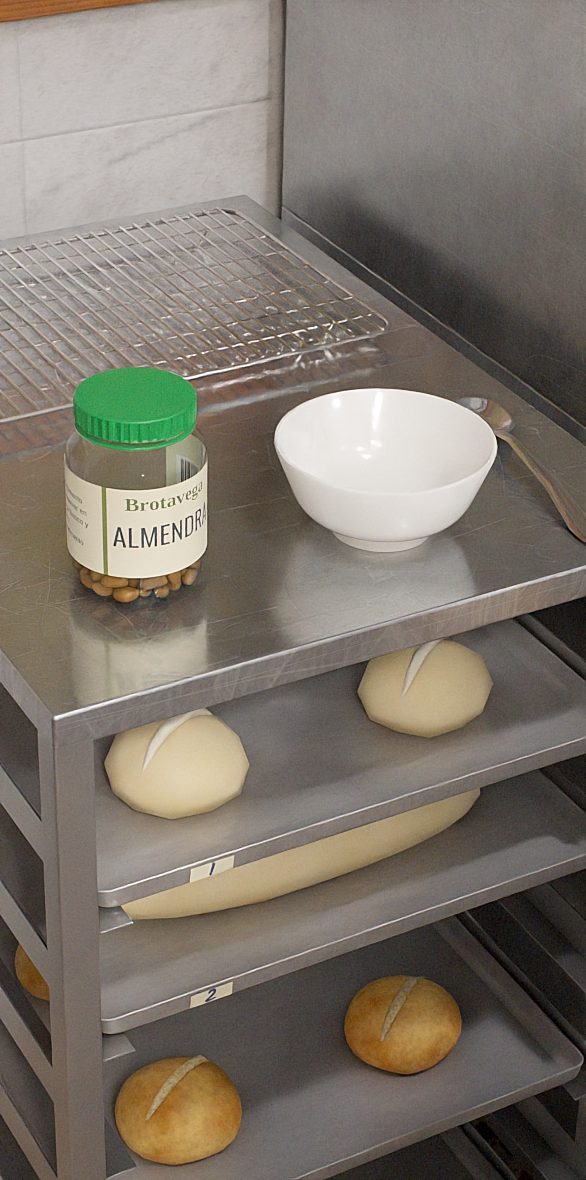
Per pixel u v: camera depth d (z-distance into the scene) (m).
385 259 1.820
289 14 1.861
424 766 1.514
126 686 1.291
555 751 1.509
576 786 1.627
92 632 1.338
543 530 1.451
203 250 1.769
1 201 1.857
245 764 1.478
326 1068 1.714
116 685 1.292
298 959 1.485
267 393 1.604
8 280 1.754
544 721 1.562
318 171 1.883
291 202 1.939
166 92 1.883
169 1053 1.723
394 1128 1.664
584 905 1.795
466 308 1.729
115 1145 1.504
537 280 1.633
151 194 1.924
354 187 1.836
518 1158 2.007
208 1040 1.736
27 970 1.759
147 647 1.326
